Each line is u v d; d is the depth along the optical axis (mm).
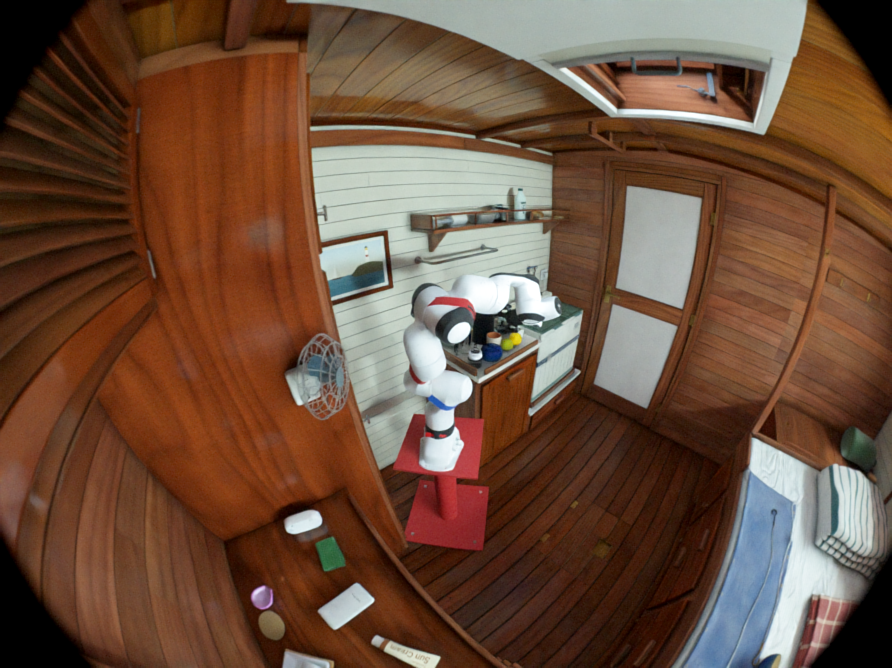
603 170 1625
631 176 1491
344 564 564
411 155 1215
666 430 1807
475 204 1578
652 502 1349
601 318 2069
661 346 1728
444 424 1053
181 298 380
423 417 1323
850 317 463
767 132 361
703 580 472
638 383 1955
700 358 1484
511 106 944
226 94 288
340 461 764
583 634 721
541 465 1797
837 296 541
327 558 566
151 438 372
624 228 1691
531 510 1486
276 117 376
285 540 602
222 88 276
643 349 1855
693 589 482
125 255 218
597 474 1654
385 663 317
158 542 255
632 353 1940
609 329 2049
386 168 1166
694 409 1580
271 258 484
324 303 595
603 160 1592
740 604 252
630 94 648
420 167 1271
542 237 2116
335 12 269
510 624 854
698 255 1325
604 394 2237
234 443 528
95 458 194
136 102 150
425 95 805
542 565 1145
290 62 330
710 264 1268
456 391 950
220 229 396
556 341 1898
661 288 1616
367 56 476
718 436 1426
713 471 1391
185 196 325
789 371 680
